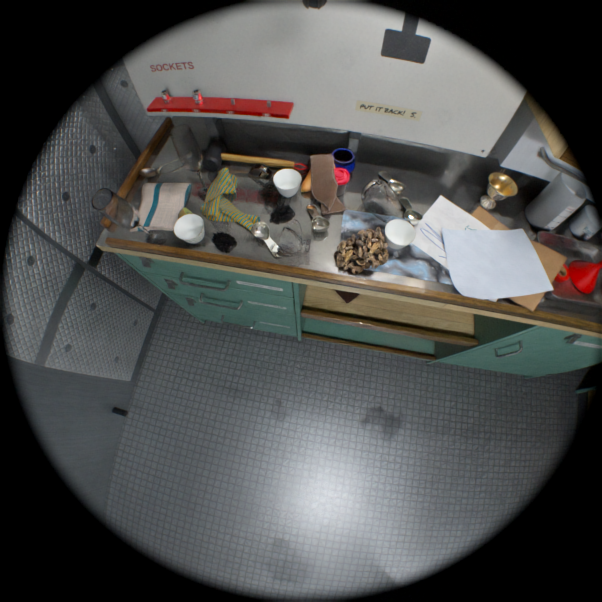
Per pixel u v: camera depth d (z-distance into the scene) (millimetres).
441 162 839
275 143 860
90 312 1040
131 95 861
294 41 516
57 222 807
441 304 668
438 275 684
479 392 1423
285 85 620
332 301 1108
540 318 626
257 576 1089
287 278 695
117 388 1278
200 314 1368
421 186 797
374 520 1198
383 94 598
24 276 710
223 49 548
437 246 713
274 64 573
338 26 470
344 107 650
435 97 574
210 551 1131
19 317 707
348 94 616
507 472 1260
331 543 1159
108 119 906
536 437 1321
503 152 691
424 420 1374
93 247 999
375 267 663
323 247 713
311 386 1438
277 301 946
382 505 1224
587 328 618
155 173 812
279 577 1090
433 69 514
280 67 578
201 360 1484
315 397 1418
